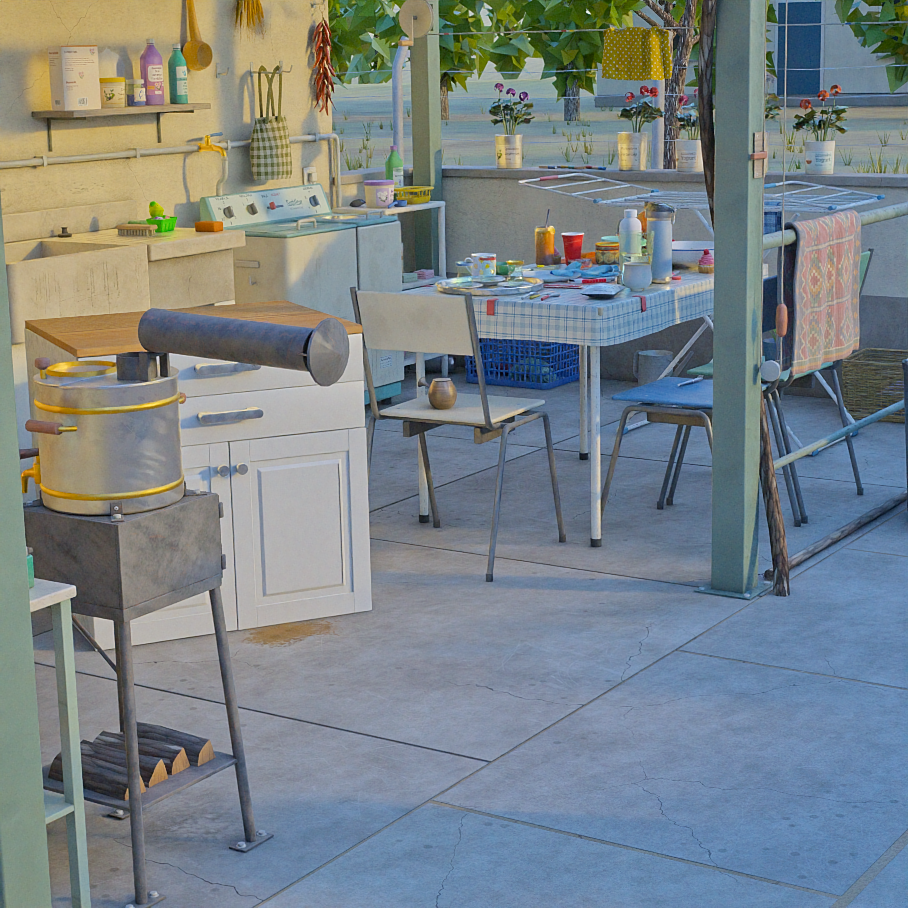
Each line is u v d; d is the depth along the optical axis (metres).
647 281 5.840
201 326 3.244
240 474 4.902
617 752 4.089
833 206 6.688
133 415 3.331
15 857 2.944
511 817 3.758
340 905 3.390
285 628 5.019
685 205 6.970
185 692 4.538
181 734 3.639
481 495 6.458
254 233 7.453
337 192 8.428
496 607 5.168
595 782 3.926
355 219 7.864
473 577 5.463
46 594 3.164
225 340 3.211
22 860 2.958
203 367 4.798
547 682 4.553
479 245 8.843
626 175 8.334
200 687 4.571
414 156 8.767
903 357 7.768
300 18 8.138
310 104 8.256
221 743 4.201
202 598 4.951
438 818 3.762
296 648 4.852
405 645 4.857
